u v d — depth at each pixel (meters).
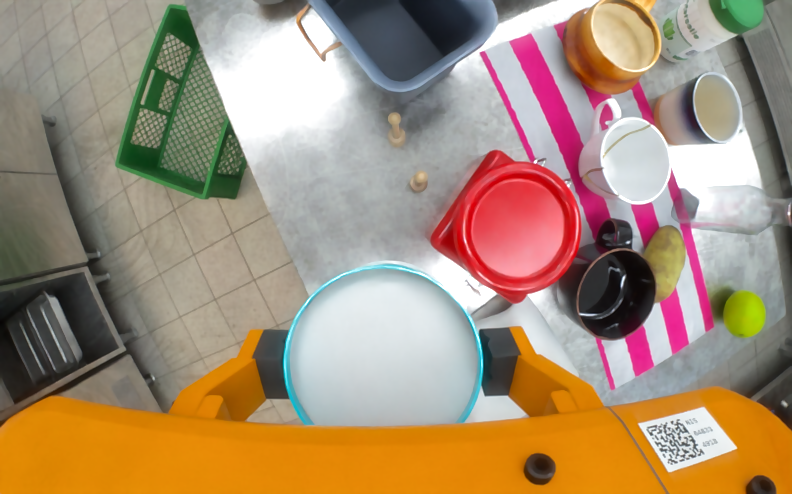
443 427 0.075
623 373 0.471
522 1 0.417
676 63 0.421
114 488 0.053
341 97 0.435
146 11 1.256
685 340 0.465
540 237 0.326
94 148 1.326
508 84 0.429
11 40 1.258
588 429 0.071
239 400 0.101
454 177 0.445
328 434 0.072
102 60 1.280
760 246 0.448
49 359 1.080
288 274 1.377
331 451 0.068
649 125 0.339
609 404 0.478
